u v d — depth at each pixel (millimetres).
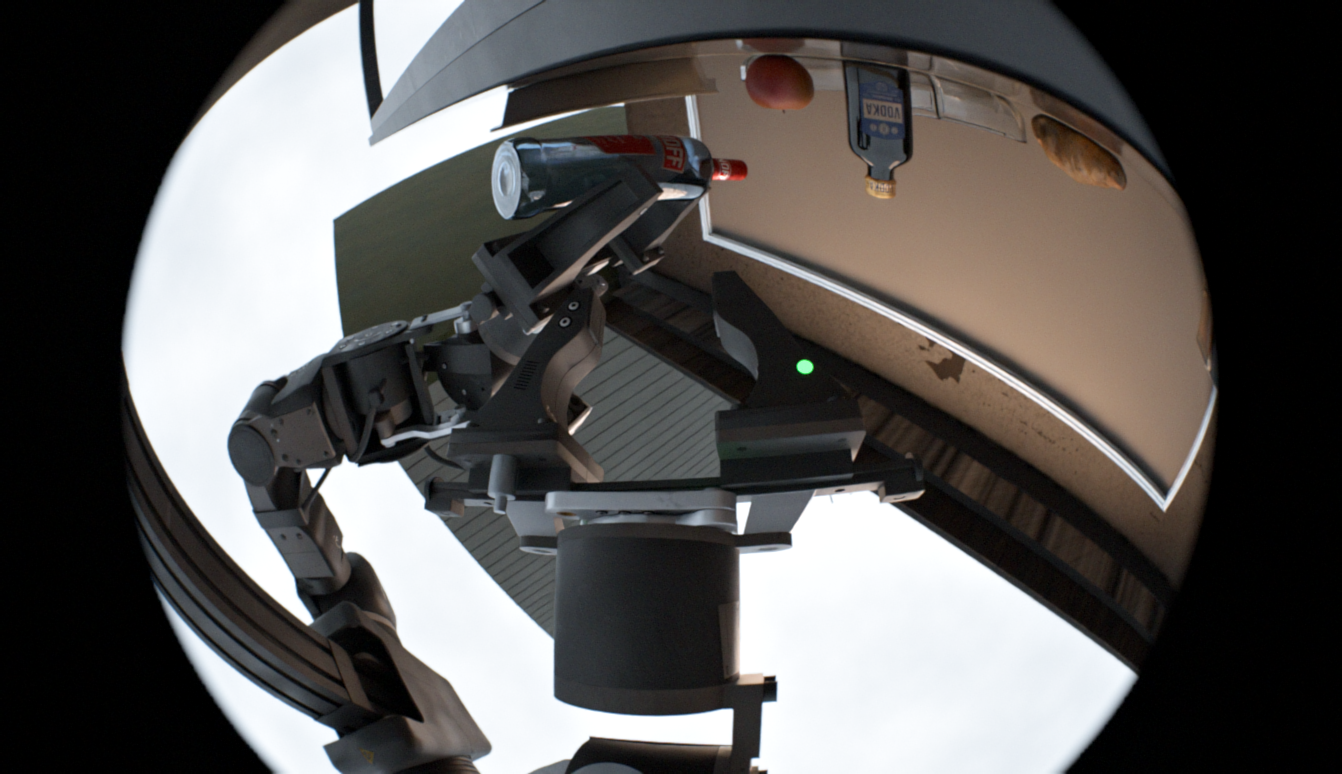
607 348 2577
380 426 276
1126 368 460
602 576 114
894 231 832
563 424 178
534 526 149
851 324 1477
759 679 112
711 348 2005
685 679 101
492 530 2575
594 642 106
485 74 112
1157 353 366
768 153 977
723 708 103
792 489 139
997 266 664
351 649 274
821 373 146
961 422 1279
